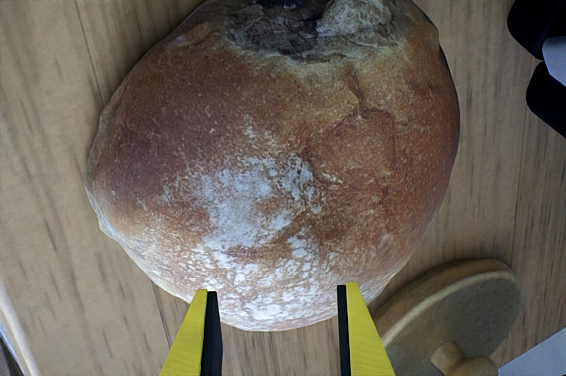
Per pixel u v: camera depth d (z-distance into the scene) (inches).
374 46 13.06
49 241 14.75
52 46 12.85
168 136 12.76
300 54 12.83
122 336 16.74
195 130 12.69
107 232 14.61
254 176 12.68
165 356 17.59
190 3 13.47
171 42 13.02
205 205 12.75
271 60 12.73
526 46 16.28
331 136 12.96
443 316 19.86
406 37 13.30
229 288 13.37
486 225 19.97
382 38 13.12
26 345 15.81
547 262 21.95
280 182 12.78
